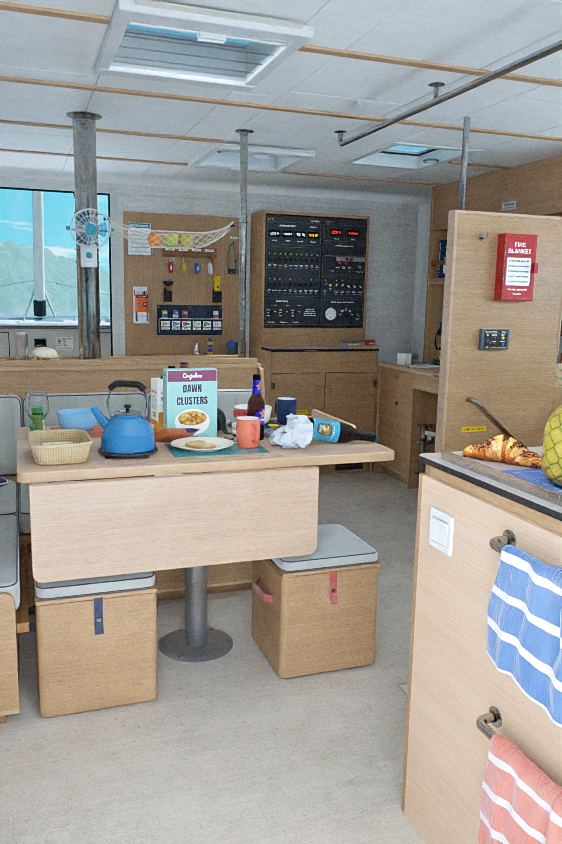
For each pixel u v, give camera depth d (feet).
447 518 5.061
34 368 10.652
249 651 8.536
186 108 10.095
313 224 16.625
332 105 9.785
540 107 9.679
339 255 16.960
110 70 8.078
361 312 17.387
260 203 17.071
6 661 6.798
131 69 8.135
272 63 7.753
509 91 8.967
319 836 5.631
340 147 12.518
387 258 18.378
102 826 5.692
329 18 6.732
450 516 5.055
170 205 16.402
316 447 7.904
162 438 7.638
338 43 7.390
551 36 7.078
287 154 12.662
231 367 11.636
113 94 9.455
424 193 17.782
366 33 7.135
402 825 5.767
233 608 9.699
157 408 8.353
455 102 9.516
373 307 18.478
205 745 6.740
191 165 13.941
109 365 11.007
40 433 7.417
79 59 8.060
